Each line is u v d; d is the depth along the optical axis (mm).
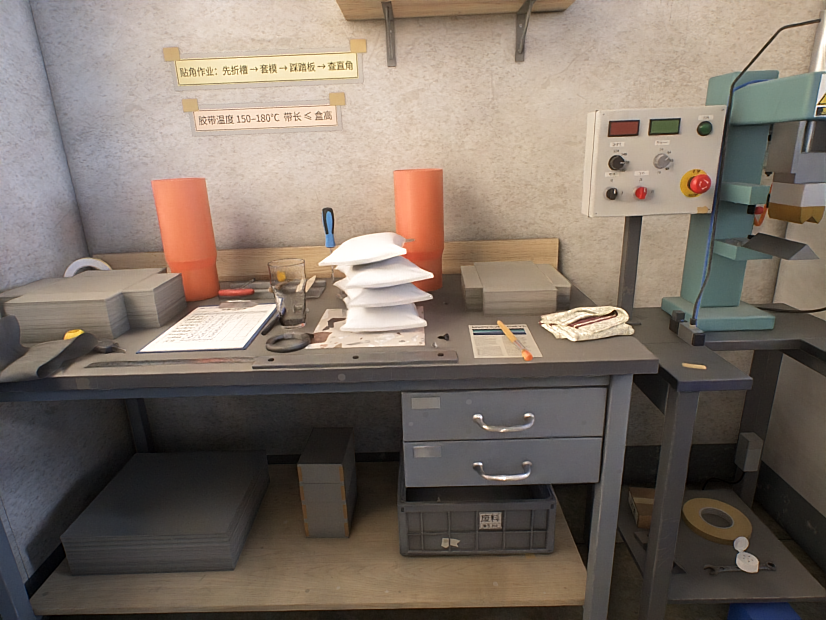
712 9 1350
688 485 1794
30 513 1313
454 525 1267
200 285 1360
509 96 1422
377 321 1061
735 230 1153
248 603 1182
